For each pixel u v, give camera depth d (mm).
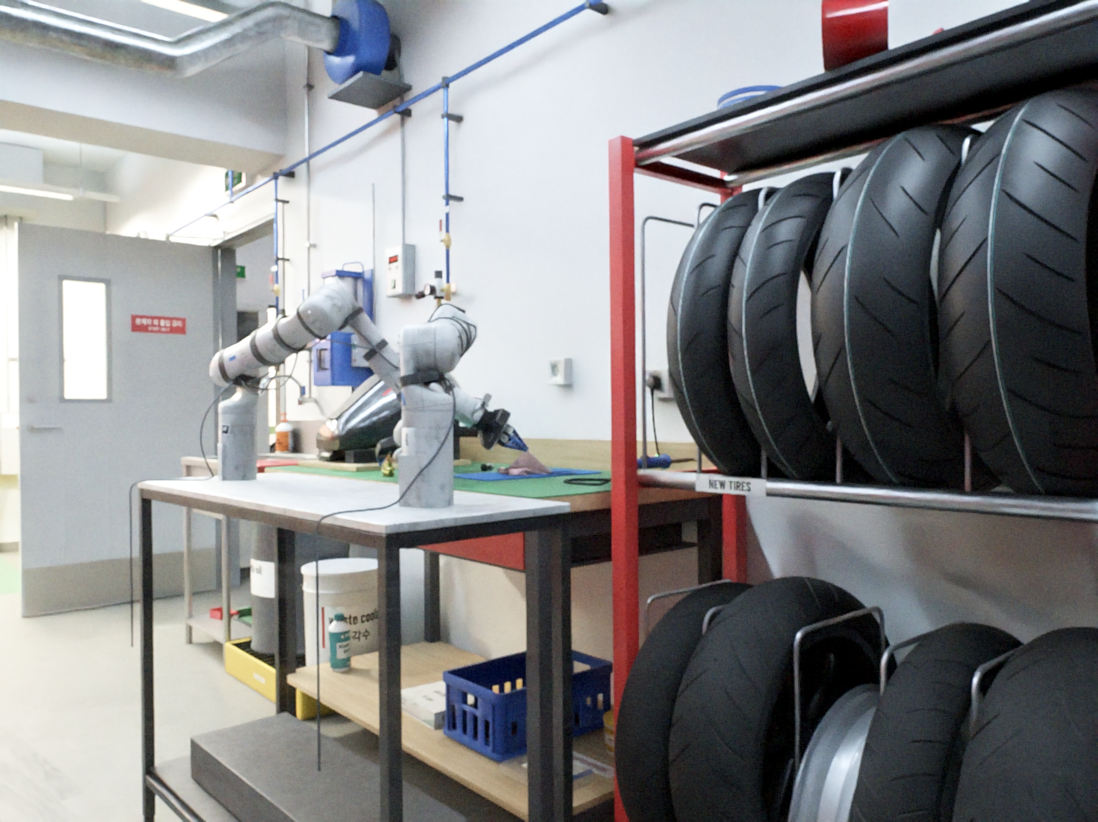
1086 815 1049
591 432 2545
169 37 3866
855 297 1209
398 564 1284
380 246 3512
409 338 1482
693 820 1456
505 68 2851
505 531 1428
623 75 2428
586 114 2548
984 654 1330
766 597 1580
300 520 1483
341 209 3777
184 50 2831
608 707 2258
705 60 2200
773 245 1377
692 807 1452
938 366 1688
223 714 2952
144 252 4788
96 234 4628
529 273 2764
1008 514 1198
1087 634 1249
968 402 1140
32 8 2549
